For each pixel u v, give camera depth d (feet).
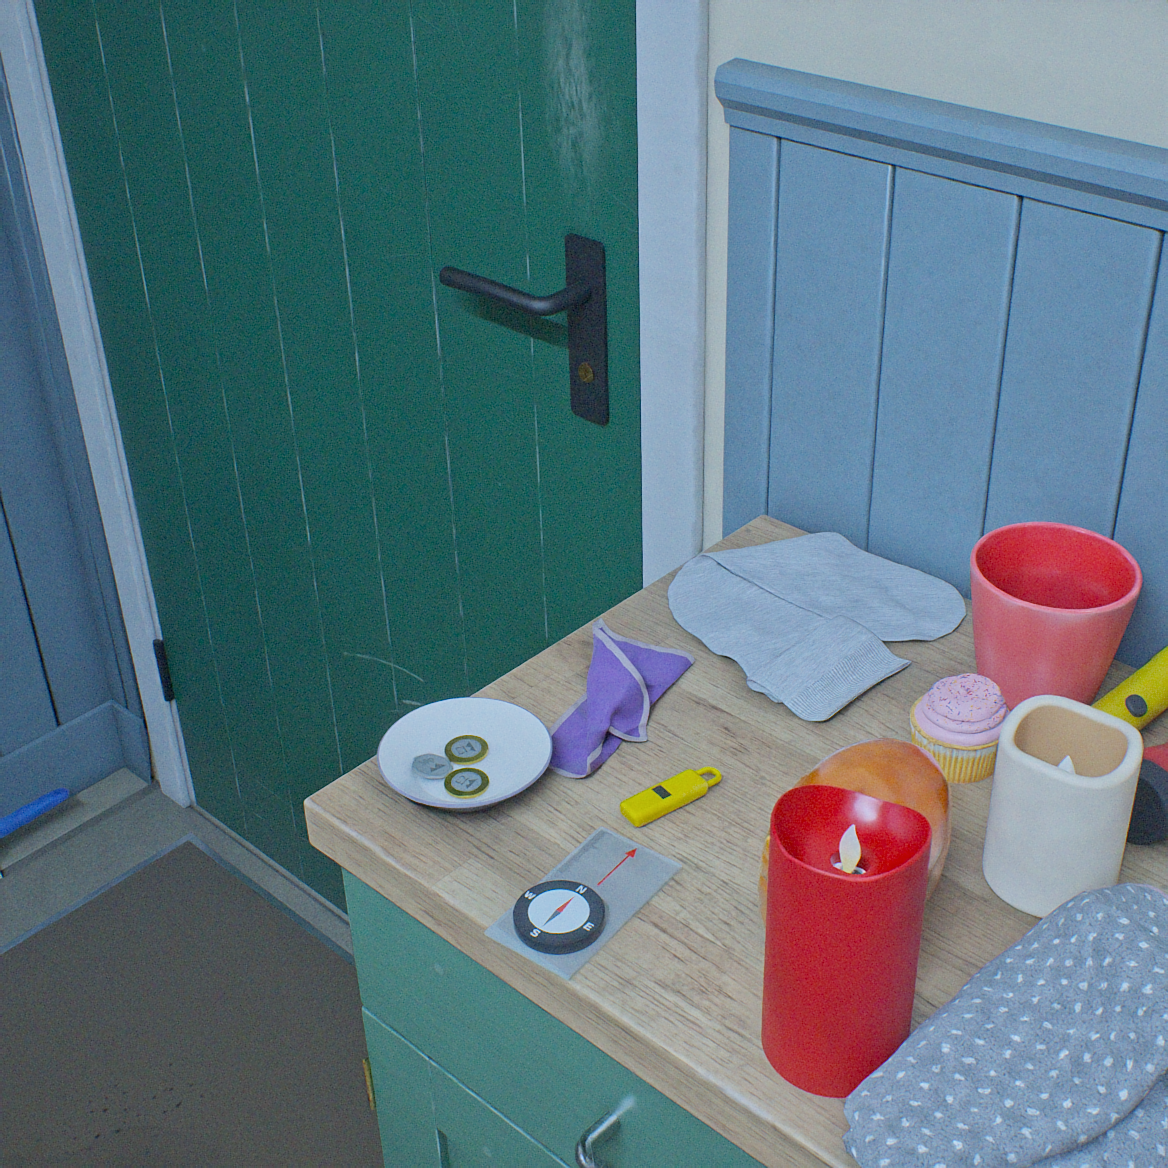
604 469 4.734
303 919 7.214
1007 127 3.322
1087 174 3.222
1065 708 3.001
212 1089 6.434
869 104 3.511
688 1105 2.803
